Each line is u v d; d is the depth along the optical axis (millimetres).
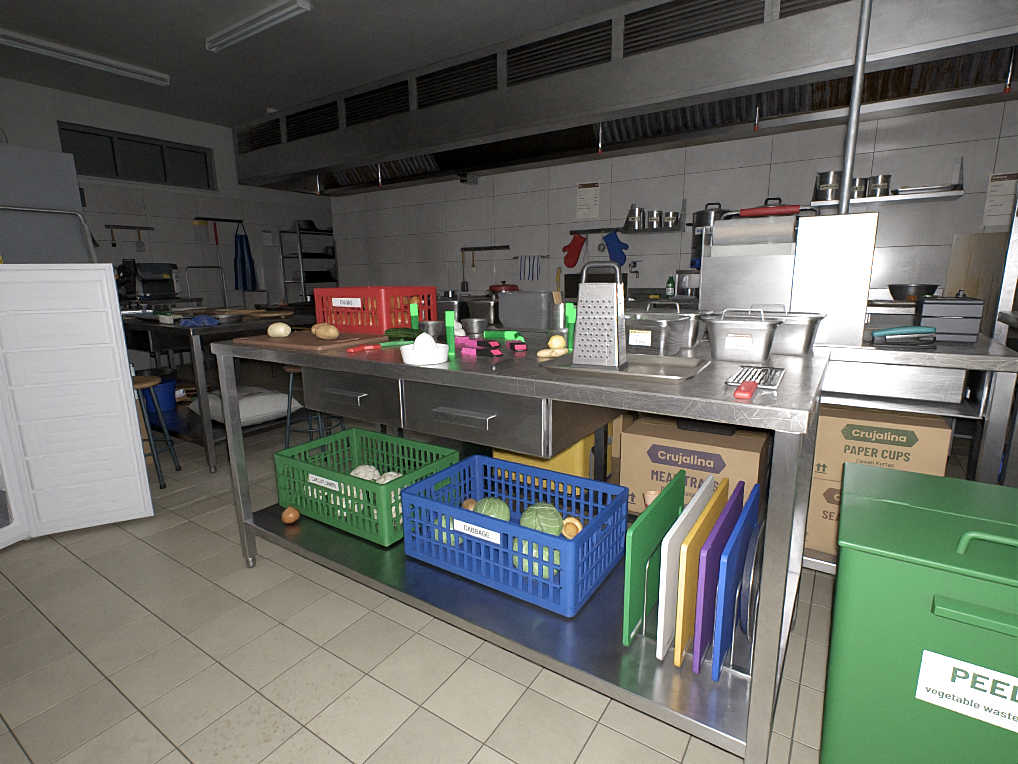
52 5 3700
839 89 3201
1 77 4985
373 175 5518
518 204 4856
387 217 5800
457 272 5395
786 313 1349
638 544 1209
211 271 6786
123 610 1723
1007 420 1290
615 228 4327
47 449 2134
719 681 1128
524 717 1283
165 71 4912
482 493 1936
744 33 2620
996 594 754
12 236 2852
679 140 3766
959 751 820
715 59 2711
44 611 1725
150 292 5843
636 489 1907
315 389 1524
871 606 848
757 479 1681
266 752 1200
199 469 2982
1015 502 975
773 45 2562
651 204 4186
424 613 1683
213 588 1837
